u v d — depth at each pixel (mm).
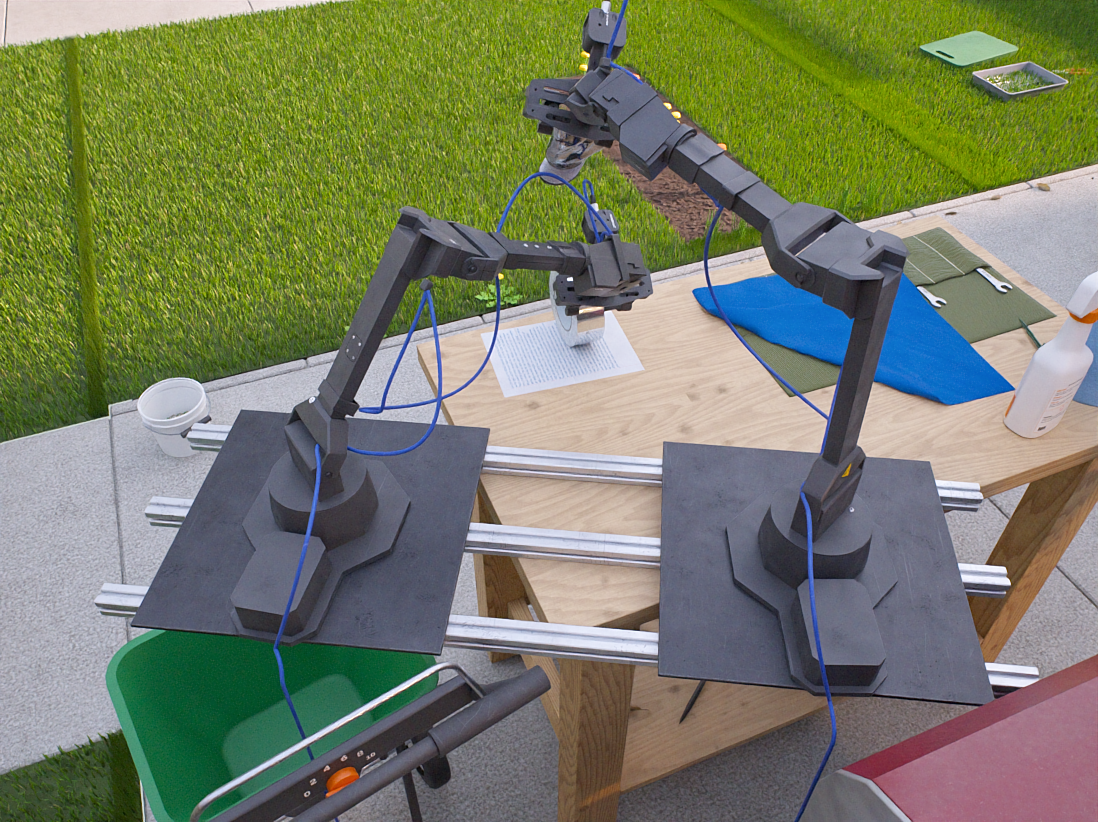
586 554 1182
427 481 1251
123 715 1358
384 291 1024
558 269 1154
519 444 1355
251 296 3025
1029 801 731
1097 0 5113
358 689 1631
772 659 1053
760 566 1138
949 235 1753
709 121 3982
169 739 1417
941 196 3514
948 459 1337
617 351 1513
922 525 1199
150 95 4144
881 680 1024
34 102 4098
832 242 893
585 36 1065
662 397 1432
